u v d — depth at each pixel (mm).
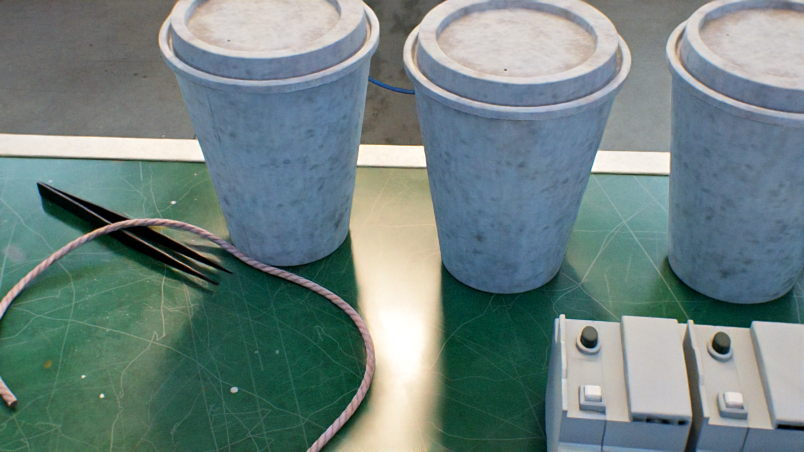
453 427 411
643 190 533
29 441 407
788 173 406
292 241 474
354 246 499
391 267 486
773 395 335
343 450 402
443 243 472
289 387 428
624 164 549
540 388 427
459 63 407
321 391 426
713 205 432
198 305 467
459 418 414
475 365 437
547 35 424
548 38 422
